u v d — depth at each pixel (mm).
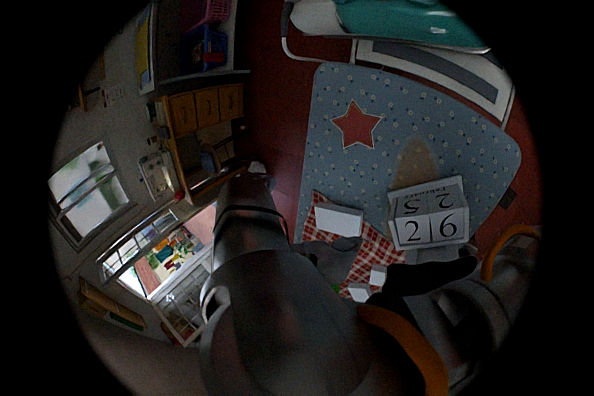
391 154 234
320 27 147
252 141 1586
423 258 194
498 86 74
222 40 853
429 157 198
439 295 61
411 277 170
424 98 159
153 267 5196
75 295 533
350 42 677
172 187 1225
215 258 76
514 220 505
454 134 156
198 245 6068
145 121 987
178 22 648
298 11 127
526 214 410
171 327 1516
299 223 454
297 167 1461
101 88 474
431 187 212
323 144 295
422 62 133
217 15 666
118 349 721
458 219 151
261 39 909
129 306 1269
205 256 2417
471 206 181
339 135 268
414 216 191
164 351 1656
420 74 147
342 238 135
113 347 667
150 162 957
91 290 712
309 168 341
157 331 1787
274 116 1292
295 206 1746
